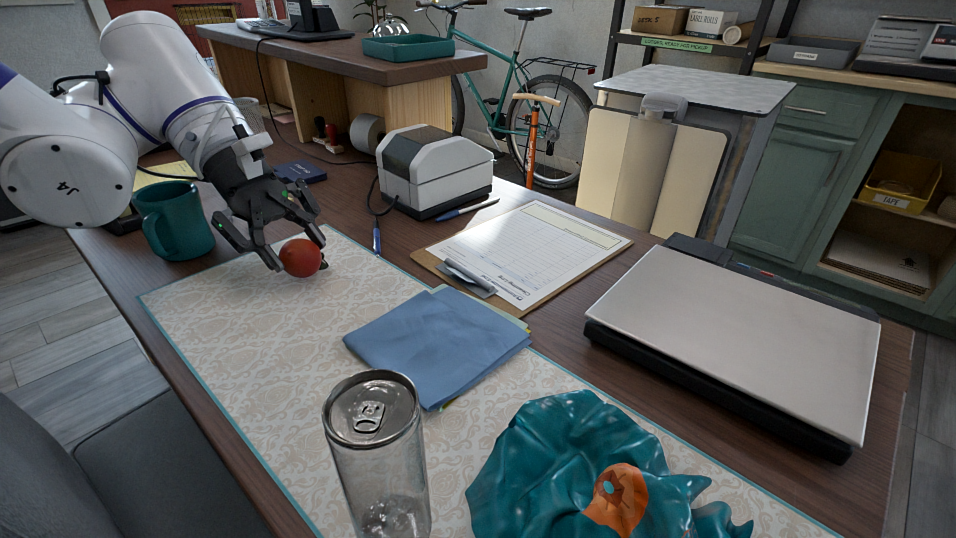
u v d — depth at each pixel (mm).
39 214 444
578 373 518
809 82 1607
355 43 1038
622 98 1191
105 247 719
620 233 793
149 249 717
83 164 441
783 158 1748
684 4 2155
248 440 436
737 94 1154
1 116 406
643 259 636
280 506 385
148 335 555
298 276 627
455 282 656
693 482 354
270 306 604
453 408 472
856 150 1598
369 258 707
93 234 752
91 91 544
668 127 1043
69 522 418
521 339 555
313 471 411
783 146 1732
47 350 1556
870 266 1797
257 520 649
